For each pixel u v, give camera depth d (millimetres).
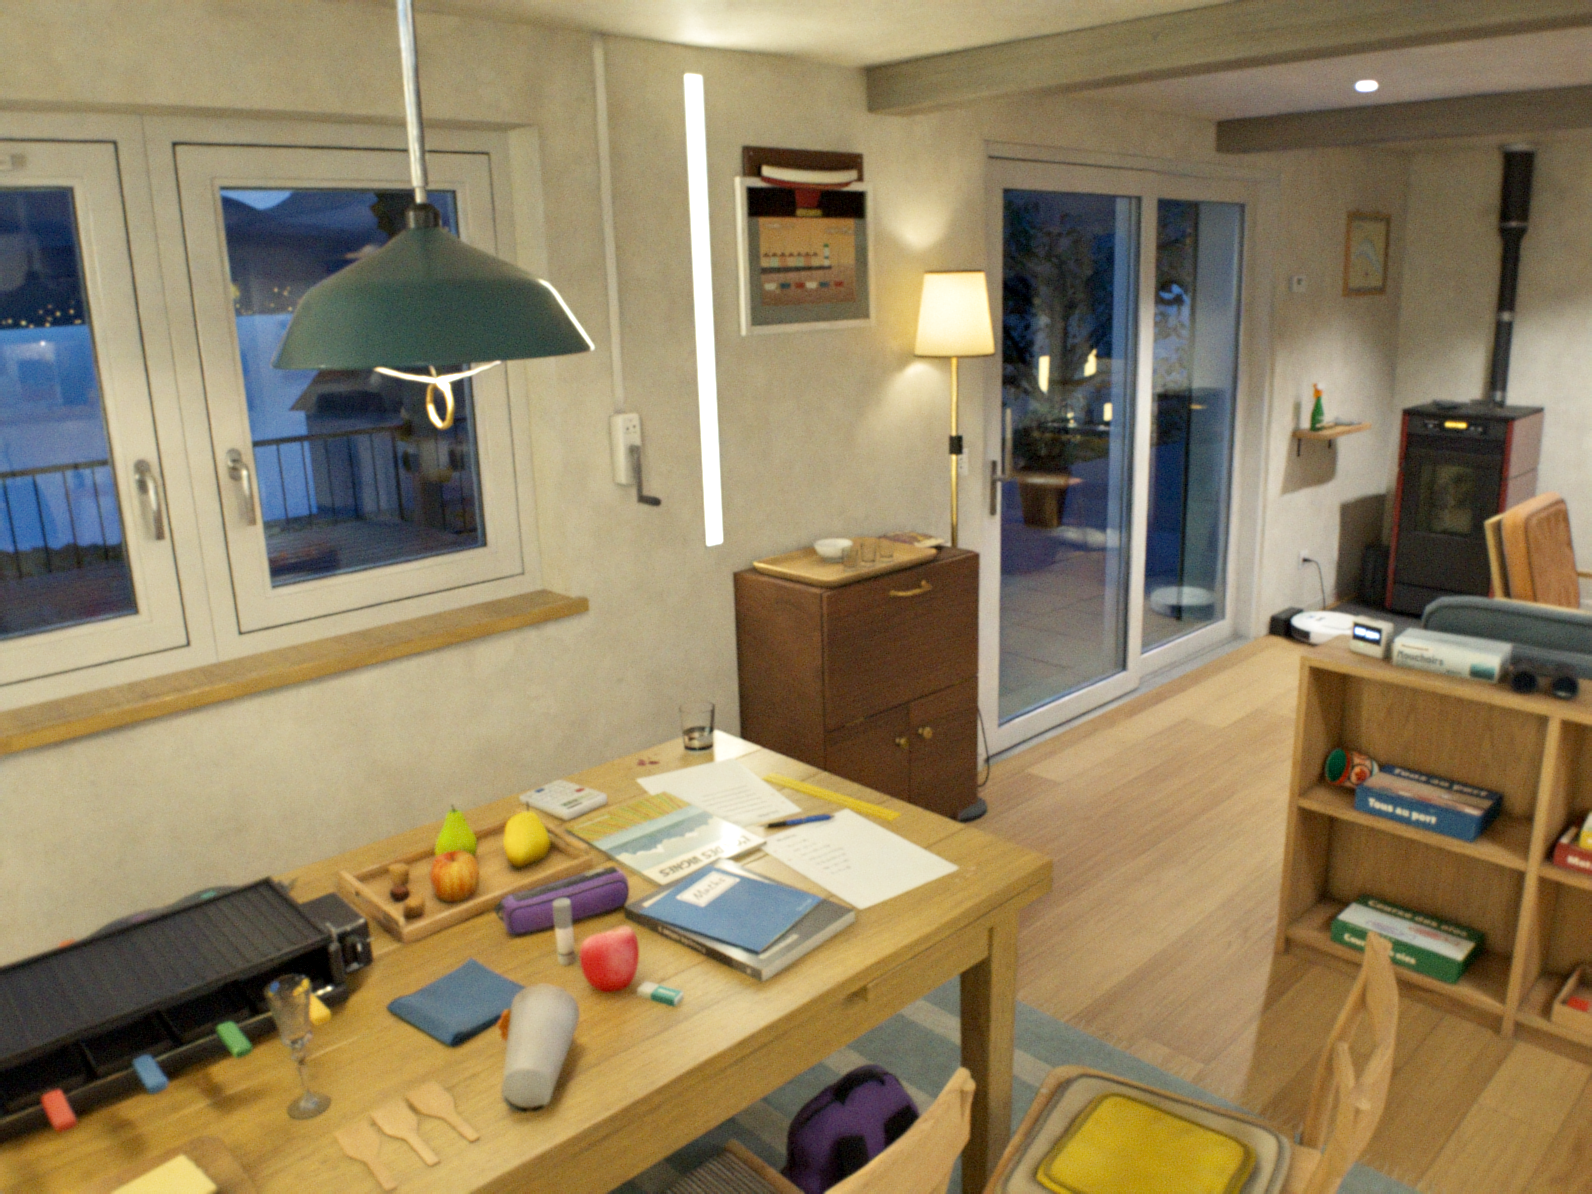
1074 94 3884
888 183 3449
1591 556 5767
